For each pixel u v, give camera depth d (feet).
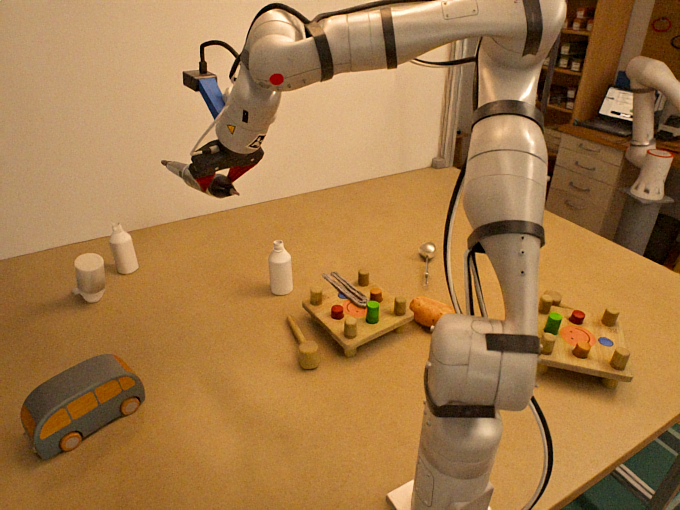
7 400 2.655
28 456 2.334
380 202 5.064
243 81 2.039
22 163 3.789
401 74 5.197
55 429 2.274
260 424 2.530
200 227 4.564
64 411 2.279
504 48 1.840
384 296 3.290
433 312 3.133
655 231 9.074
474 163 1.707
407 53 1.842
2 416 2.553
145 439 2.439
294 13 1.869
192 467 2.298
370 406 2.639
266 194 5.055
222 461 2.329
